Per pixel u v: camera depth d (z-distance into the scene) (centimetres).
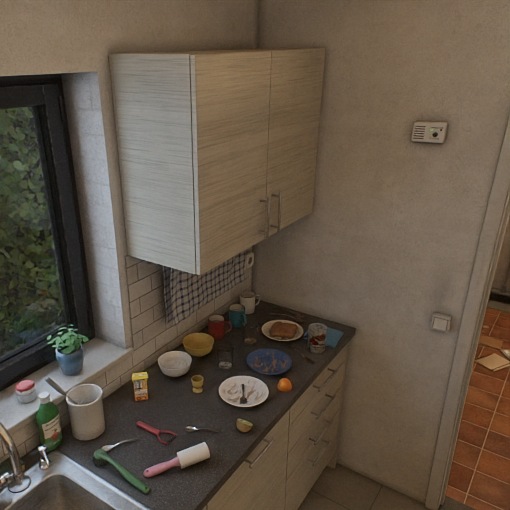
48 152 178.7
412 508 267.6
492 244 206.5
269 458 205.9
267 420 191.6
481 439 312.5
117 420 193.0
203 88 155.6
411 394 251.8
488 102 192.0
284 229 260.9
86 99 173.1
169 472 169.5
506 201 199.5
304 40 222.7
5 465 169.7
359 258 242.3
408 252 227.8
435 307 229.5
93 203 189.7
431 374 242.0
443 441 249.2
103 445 181.4
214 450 178.0
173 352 223.5
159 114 163.8
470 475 287.5
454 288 221.9
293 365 223.7
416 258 226.7
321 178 239.5
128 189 183.9
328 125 229.0
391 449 269.8
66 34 154.0
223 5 209.7
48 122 173.4
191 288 223.9
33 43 146.2
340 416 281.8
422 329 236.6
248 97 176.4
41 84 168.8
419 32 197.1
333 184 237.1
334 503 270.0
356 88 216.8
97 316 213.3
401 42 201.6
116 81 169.5
